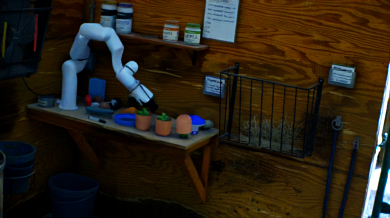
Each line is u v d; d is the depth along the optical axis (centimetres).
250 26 366.1
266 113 371.4
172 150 351.2
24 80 375.1
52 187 404.8
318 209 367.4
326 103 353.8
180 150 348.8
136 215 428.1
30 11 342.4
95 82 411.0
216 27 374.0
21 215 411.1
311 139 361.2
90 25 370.6
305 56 354.4
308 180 367.0
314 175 364.8
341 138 353.4
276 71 363.9
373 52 336.7
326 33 346.5
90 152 417.4
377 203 353.1
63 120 382.8
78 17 423.7
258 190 382.9
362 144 348.5
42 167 421.9
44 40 365.6
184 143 351.8
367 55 338.4
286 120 366.5
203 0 376.5
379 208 353.7
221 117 385.3
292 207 374.7
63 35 413.1
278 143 368.7
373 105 341.9
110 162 429.8
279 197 377.4
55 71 413.5
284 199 376.1
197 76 387.6
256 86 371.2
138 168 420.1
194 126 366.3
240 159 384.6
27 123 398.3
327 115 354.7
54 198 407.7
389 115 629.8
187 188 405.6
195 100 391.3
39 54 367.0
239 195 389.4
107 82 418.9
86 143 410.9
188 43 372.6
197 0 378.3
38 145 413.2
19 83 383.5
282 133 350.0
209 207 400.7
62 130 434.1
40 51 366.6
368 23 335.1
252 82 371.9
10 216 400.9
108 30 370.5
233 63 375.2
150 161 414.7
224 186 393.0
